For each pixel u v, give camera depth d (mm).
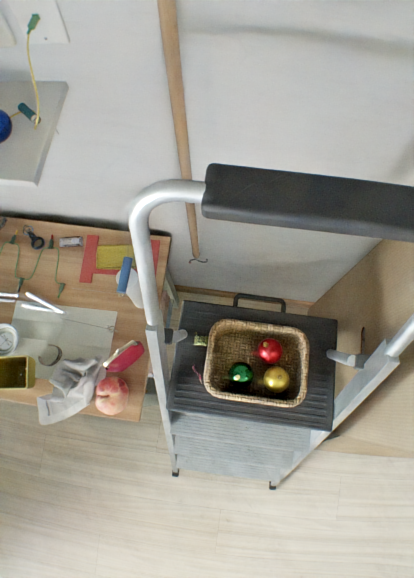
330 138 726
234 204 427
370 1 448
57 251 1196
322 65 568
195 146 804
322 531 1612
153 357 762
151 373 1455
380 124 670
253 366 937
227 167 439
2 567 1561
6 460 1692
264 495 1659
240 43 551
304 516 1632
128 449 1712
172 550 1595
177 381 934
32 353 1111
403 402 806
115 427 1737
